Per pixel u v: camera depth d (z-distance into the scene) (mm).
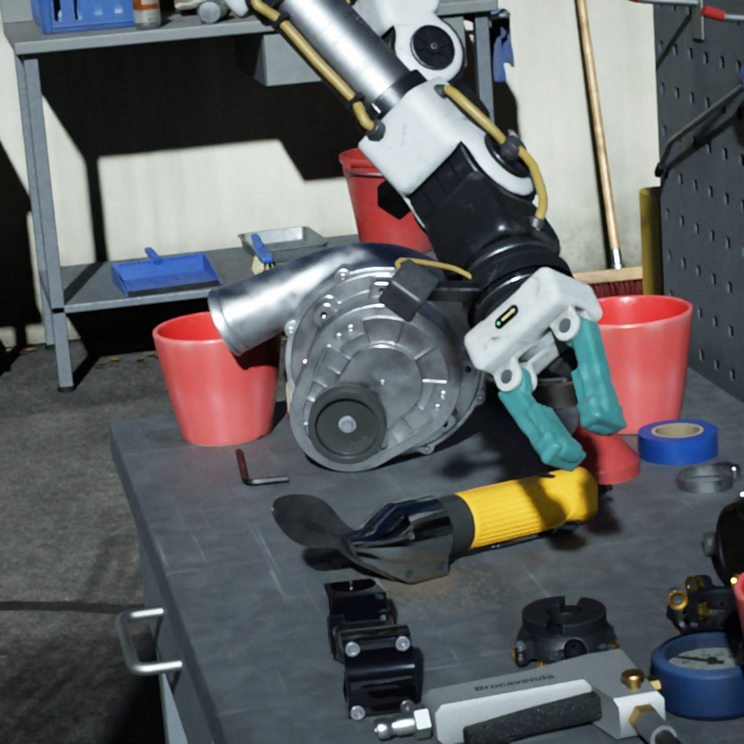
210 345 1828
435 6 1719
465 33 6169
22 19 5893
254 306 1774
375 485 1726
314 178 6176
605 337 1776
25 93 5888
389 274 1745
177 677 1705
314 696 1325
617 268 5912
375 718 1286
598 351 1294
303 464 1796
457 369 1727
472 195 1359
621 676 1234
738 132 1812
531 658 1339
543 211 1355
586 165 6327
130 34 5389
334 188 6194
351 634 1285
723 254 1881
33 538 4453
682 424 1761
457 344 1746
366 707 1284
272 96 6100
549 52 6230
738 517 1416
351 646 1275
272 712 1306
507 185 1371
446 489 1703
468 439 1831
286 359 1777
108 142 6038
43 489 4778
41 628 3948
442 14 5533
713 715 1242
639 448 1744
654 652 1276
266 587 1517
